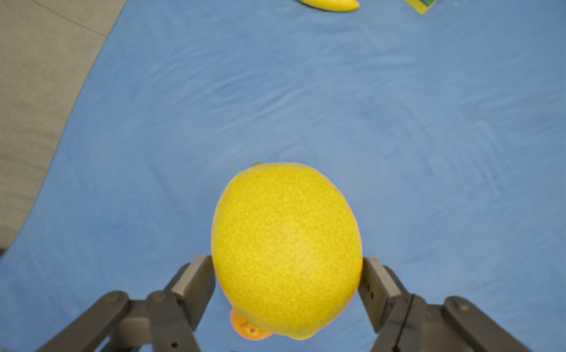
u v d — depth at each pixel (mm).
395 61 347
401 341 50
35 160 1240
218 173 359
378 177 346
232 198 106
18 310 379
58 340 54
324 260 91
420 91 344
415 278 339
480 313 62
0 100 1259
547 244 326
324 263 91
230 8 364
